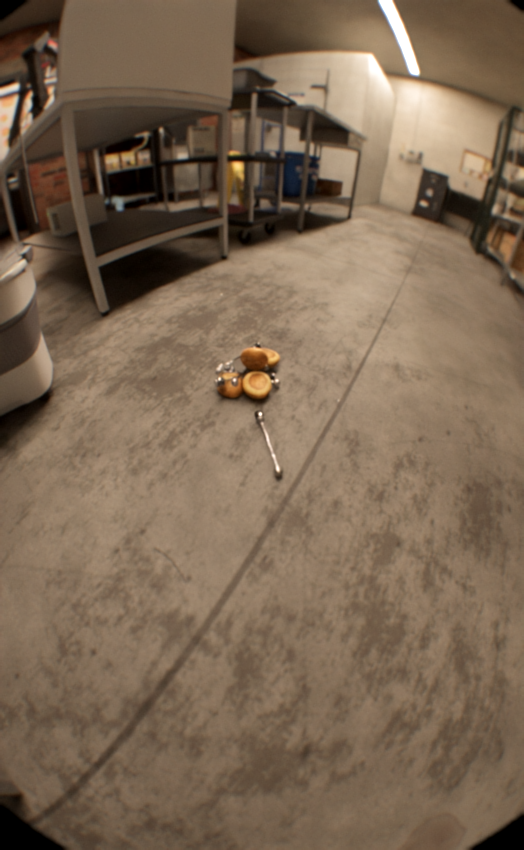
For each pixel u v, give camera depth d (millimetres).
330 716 262
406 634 335
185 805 155
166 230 988
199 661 309
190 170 3023
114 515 446
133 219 1232
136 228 1045
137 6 283
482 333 1049
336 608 369
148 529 437
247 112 1447
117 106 541
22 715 180
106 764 176
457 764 169
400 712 255
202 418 616
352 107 2655
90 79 402
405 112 3546
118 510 453
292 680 298
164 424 597
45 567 360
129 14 296
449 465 556
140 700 258
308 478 526
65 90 370
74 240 997
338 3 1277
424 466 553
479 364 860
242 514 470
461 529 452
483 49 1069
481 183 3598
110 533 423
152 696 266
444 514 475
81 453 527
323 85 2564
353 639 336
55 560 372
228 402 654
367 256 1640
